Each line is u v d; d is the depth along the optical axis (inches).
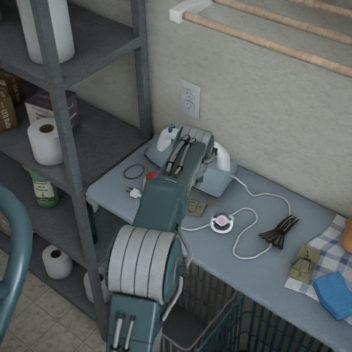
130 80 62.47
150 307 26.42
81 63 50.48
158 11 53.16
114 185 55.80
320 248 49.04
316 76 45.40
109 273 26.28
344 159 48.52
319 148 49.70
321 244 49.39
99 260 67.93
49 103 61.54
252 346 78.97
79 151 62.52
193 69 54.60
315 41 43.54
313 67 45.09
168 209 28.99
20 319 83.73
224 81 52.73
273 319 71.89
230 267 47.59
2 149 63.87
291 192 54.76
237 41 48.81
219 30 32.14
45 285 88.57
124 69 62.03
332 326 43.01
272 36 46.00
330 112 46.58
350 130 46.28
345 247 47.63
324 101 46.33
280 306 44.48
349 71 28.06
